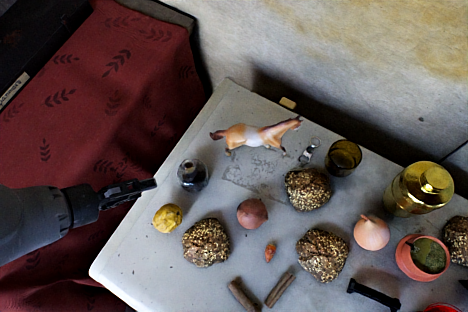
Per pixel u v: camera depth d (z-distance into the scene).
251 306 0.778
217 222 0.847
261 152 0.927
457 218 0.815
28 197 0.559
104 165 0.989
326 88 0.997
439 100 0.792
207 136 0.955
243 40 1.025
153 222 0.835
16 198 0.522
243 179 0.903
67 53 1.042
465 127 0.818
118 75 1.002
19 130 0.958
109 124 0.938
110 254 0.861
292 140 0.933
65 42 1.057
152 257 0.851
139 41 1.036
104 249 0.866
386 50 0.755
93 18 1.082
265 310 0.790
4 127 0.966
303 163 0.907
